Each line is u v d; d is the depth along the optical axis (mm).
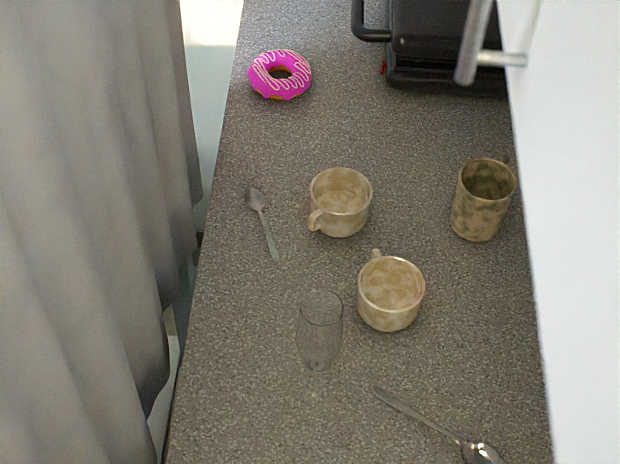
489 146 1334
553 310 455
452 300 1150
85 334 778
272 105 1361
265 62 1375
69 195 669
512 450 1021
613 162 376
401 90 1401
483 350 1105
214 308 1120
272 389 1053
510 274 1183
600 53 403
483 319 1134
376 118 1357
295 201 1241
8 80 536
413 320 1106
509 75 603
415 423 1036
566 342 428
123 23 839
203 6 1678
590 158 409
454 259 1193
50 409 683
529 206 522
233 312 1118
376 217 1231
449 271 1180
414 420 1038
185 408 1030
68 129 688
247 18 1492
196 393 1043
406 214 1238
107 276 861
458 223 1200
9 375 589
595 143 403
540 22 523
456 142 1335
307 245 1193
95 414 885
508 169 1176
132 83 902
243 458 996
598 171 396
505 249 1209
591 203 403
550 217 473
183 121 1226
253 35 1464
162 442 1708
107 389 871
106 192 803
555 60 483
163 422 1734
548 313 464
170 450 996
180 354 1840
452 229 1226
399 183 1275
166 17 1063
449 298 1152
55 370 670
